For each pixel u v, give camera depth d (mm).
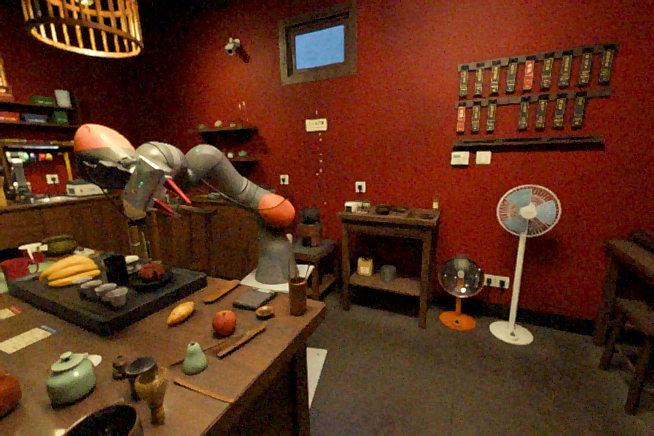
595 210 1808
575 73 1719
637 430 1294
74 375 632
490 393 1509
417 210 2193
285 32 2486
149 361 661
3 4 2625
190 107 3149
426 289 1999
